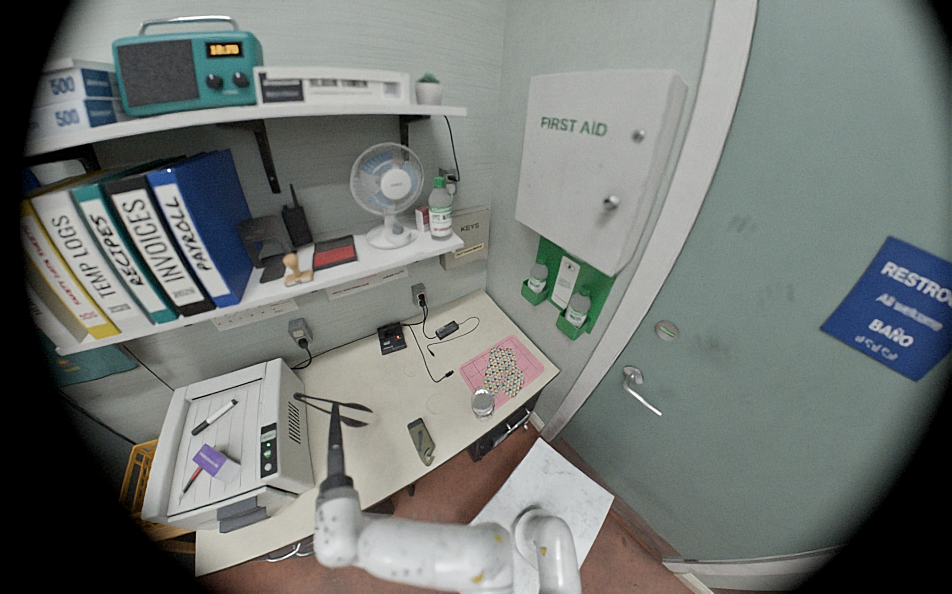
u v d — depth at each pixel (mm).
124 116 171
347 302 750
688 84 353
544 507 422
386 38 523
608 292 594
